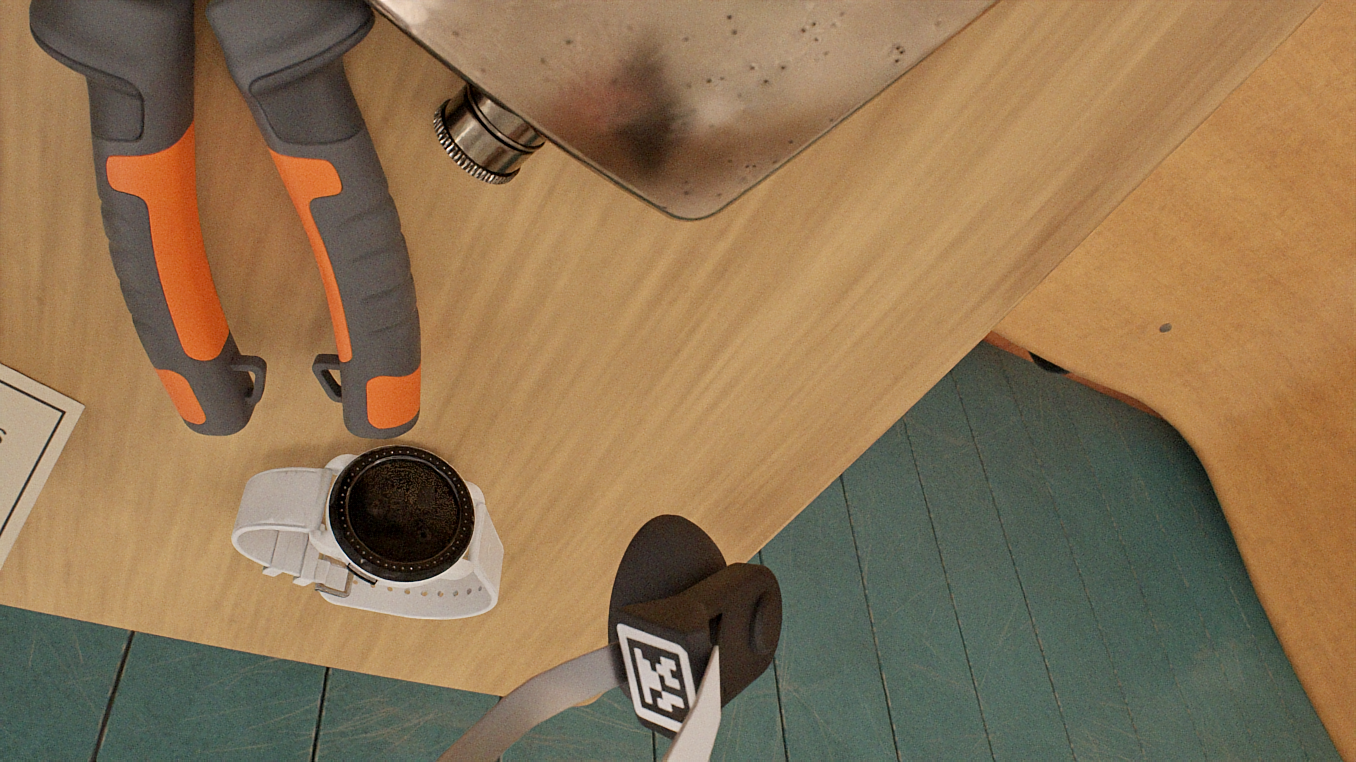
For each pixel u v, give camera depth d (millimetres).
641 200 200
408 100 202
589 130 182
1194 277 667
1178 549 1293
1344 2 508
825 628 850
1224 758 1044
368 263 206
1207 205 616
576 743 656
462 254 235
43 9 162
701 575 189
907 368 277
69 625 531
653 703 163
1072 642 1029
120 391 263
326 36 167
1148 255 648
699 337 262
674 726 160
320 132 182
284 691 575
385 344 222
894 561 958
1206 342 721
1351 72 543
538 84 174
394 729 596
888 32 172
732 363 271
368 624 372
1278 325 701
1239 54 205
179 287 207
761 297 252
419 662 399
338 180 190
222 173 211
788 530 905
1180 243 641
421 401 274
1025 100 211
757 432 295
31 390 255
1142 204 613
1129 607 1134
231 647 381
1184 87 211
